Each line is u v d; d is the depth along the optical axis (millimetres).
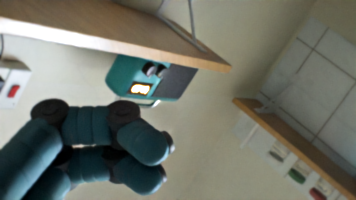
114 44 645
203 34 1204
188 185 1897
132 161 150
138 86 881
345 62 1571
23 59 795
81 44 594
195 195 1878
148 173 146
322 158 1523
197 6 1097
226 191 1806
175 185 1793
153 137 140
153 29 852
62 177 150
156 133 142
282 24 1548
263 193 1724
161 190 1717
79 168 153
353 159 1545
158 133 143
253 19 1362
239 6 1248
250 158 1758
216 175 1831
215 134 1752
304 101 1646
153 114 1286
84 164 153
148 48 713
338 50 1585
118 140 147
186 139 1575
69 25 582
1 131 869
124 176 149
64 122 145
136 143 141
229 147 1806
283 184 1684
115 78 869
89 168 153
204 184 1858
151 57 735
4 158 129
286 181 1679
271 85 1714
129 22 791
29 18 518
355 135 1545
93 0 783
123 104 152
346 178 1476
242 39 1394
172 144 143
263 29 1460
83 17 652
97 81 999
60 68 884
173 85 970
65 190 151
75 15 638
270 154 1563
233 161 1795
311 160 1418
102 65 976
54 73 880
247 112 1535
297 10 1567
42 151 137
